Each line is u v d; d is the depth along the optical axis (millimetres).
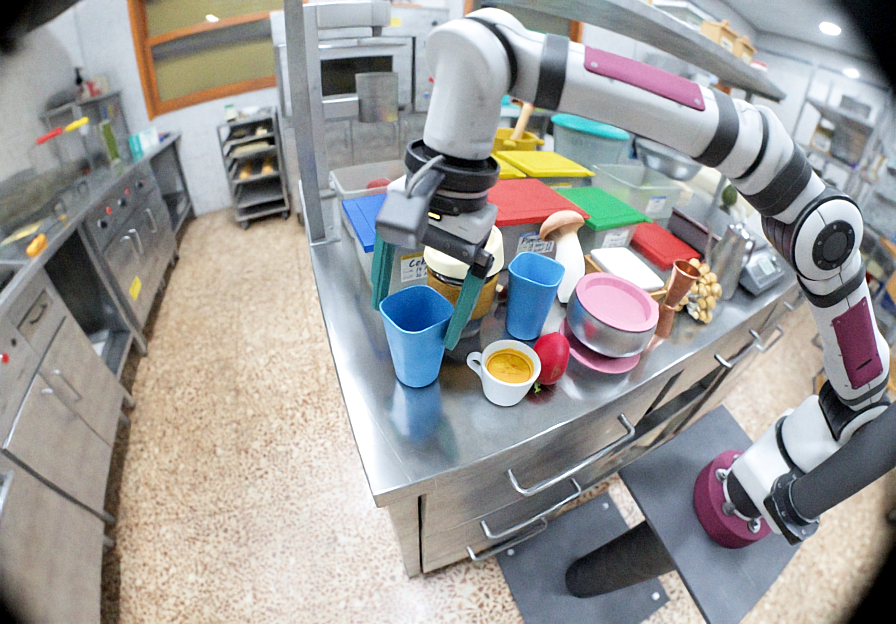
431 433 355
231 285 2040
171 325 1745
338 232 664
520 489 384
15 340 594
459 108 193
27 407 591
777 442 308
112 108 1909
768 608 643
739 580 315
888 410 144
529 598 849
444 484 340
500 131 994
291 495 1109
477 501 450
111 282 1278
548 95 175
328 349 1660
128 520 906
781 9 2244
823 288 167
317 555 954
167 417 1290
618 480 1157
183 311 1842
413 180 182
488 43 158
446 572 936
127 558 797
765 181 150
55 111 1206
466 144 211
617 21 527
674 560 366
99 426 939
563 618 787
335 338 455
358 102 718
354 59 2508
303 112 487
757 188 157
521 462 404
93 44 1493
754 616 641
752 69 567
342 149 2316
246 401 1404
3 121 869
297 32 399
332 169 2385
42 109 1181
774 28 2965
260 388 1463
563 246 490
